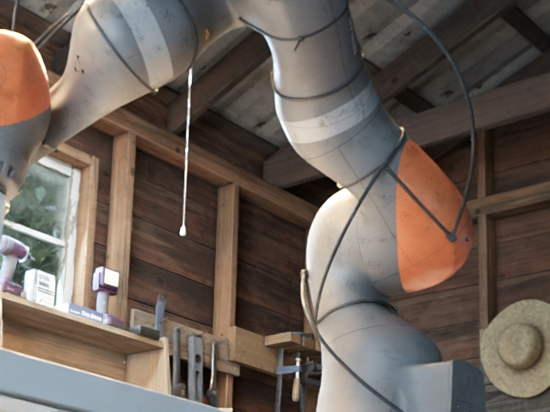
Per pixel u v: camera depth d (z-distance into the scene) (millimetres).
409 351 1581
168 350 4017
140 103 4520
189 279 4614
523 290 4874
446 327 5093
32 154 1450
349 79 1518
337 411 1578
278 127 4977
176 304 4527
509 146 5058
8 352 931
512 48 4887
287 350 4765
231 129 4878
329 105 1528
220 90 4454
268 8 1435
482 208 4983
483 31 4749
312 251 1697
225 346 4547
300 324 5126
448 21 4586
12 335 3748
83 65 1457
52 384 962
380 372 1570
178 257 4570
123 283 4192
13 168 1393
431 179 1596
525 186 4965
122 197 4272
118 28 1408
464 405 1544
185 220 4630
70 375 979
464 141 5128
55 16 4144
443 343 5088
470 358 4984
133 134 4333
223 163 4715
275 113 4907
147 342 3952
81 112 1503
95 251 4232
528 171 4969
